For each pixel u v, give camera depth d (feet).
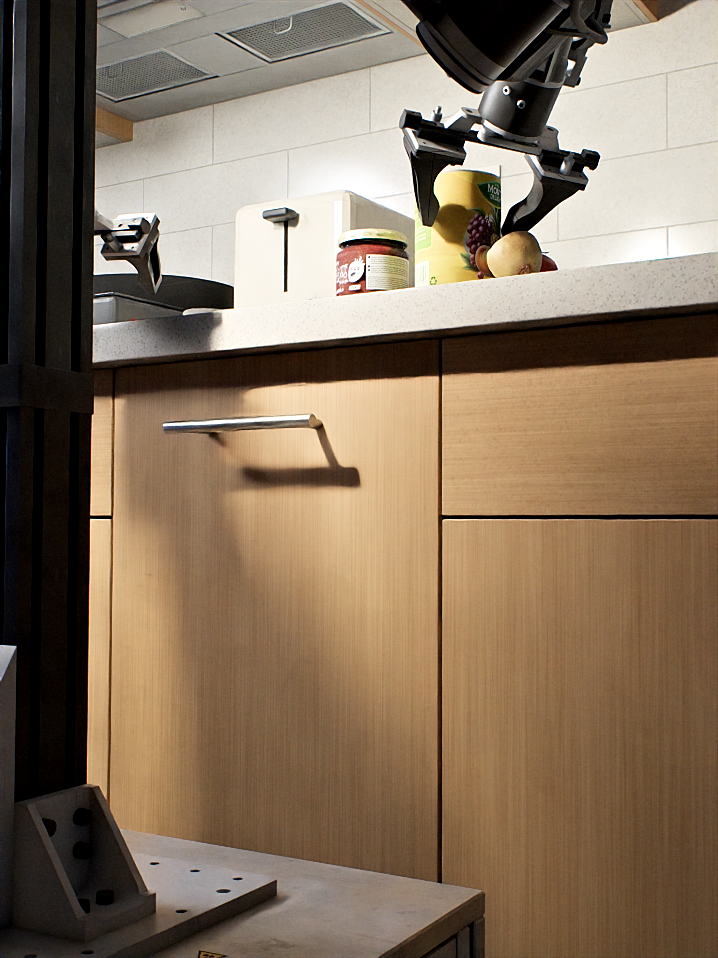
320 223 4.451
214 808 3.717
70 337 2.406
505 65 2.360
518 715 3.183
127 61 6.136
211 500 3.768
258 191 6.178
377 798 3.406
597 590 3.078
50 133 2.366
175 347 3.728
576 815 3.086
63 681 2.373
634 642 3.021
